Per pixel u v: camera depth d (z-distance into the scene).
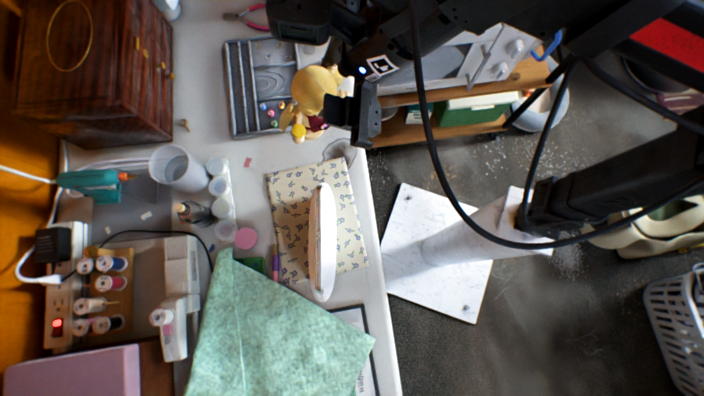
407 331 1.310
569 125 1.486
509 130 1.480
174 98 0.695
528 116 1.394
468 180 1.433
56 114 0.529
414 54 0.195
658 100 1.509
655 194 0.340
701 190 0.278
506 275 1.355
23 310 0.573
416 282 1.334
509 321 1.319
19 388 0.469
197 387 0.571
